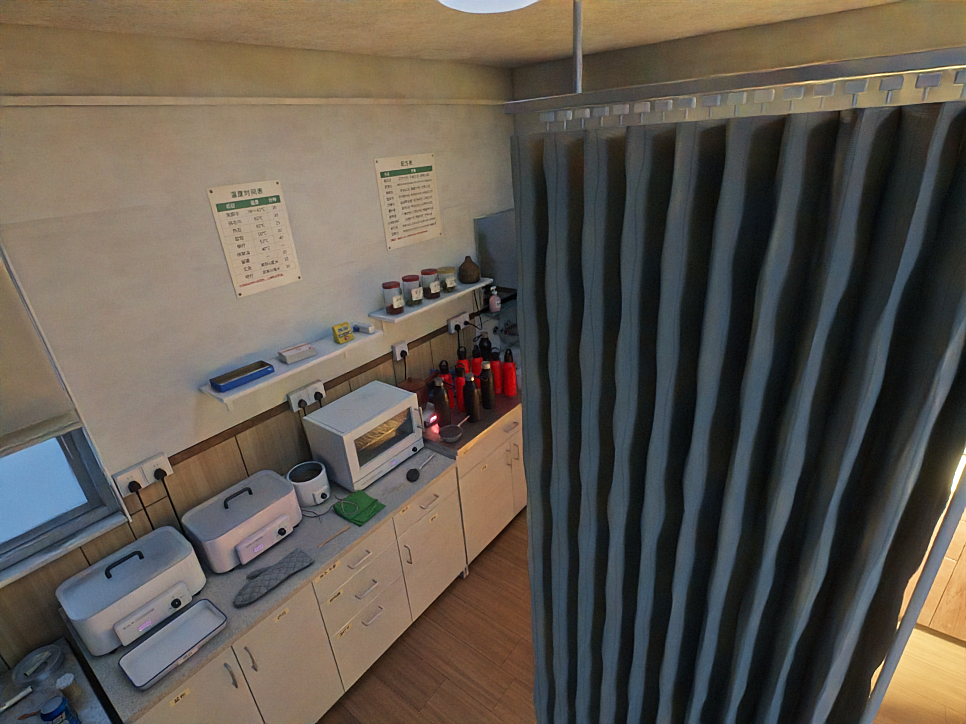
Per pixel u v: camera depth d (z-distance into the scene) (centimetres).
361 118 224.9
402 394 238.9
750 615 72.3
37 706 148.8
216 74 174.6
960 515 54.8
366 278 245.7
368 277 246.6
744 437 64.5
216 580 182.7
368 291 248.4
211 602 169.8
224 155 182.2
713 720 104.4
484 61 266.7
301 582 179.1
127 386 172.5
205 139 176.1
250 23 152.9
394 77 234.5
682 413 77.5
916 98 199.9
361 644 214.2
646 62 255.2
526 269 76.2
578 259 75.5
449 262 291.8
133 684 144.7
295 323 219.6
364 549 203.6
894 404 62.8
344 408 230.2
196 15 139.7
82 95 147.3
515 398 282.9
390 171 243.4
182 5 129.7
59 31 140.5
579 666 104.0
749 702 91.1
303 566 184.1
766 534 66.4
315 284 223.6
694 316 70.9
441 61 255.4
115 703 143.0
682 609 85.7
